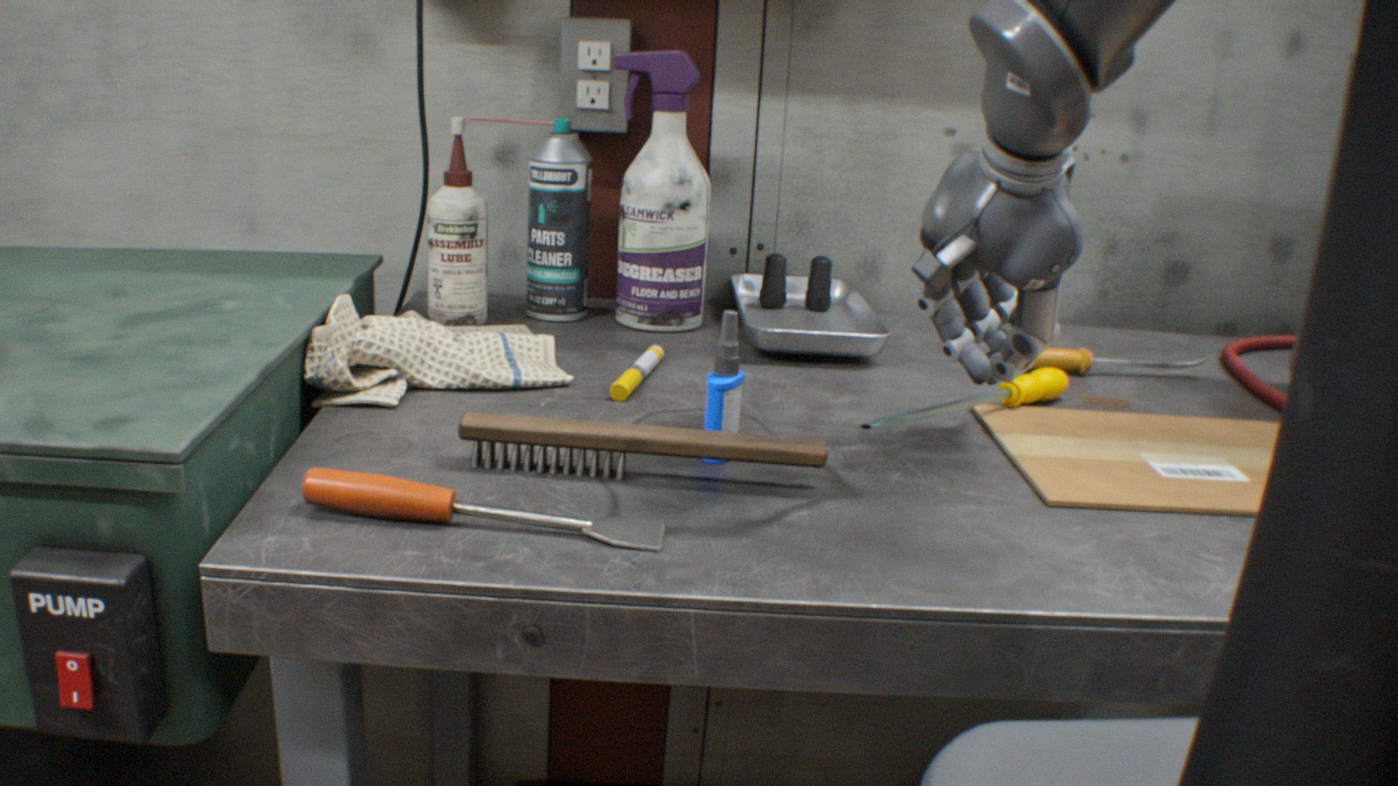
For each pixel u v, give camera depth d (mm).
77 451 670
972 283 856
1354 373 218
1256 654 248
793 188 1244
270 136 1269
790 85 1204
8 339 878
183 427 700
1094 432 905
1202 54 1148
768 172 1240
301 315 958
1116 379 1068
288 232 1308
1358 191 213
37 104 1275
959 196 768
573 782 1547
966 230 754
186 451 675
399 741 1546
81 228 1325
